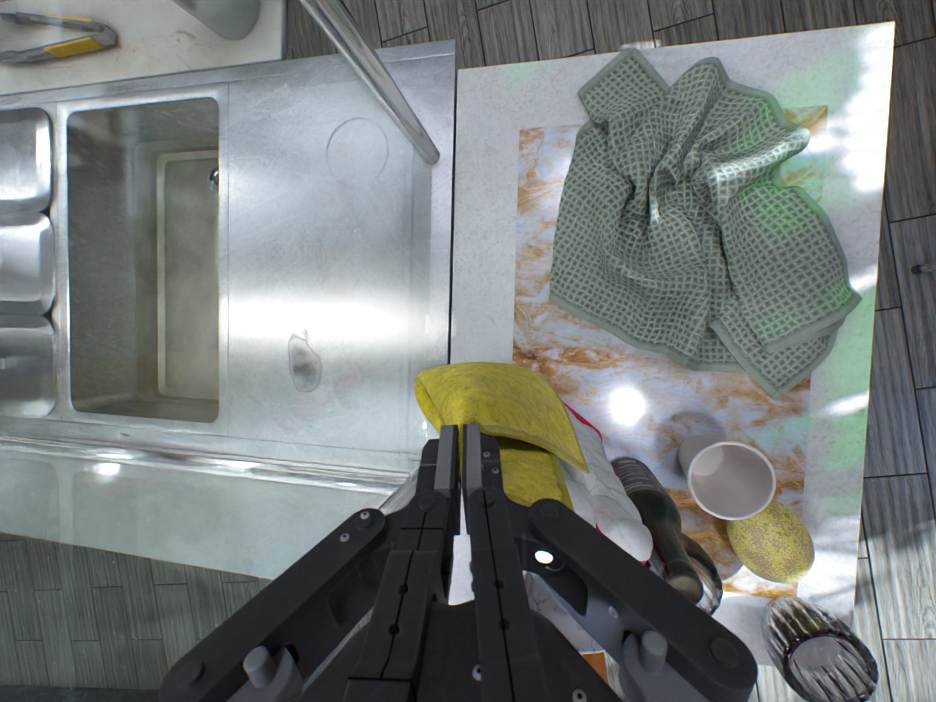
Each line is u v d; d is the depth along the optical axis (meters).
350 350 0.587
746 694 0.079
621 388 0.511
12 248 0.706
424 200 0.556
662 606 0.093
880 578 1.248
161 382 0.854
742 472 0.447
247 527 0.635
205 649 0.092
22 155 0.693
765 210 0.454
